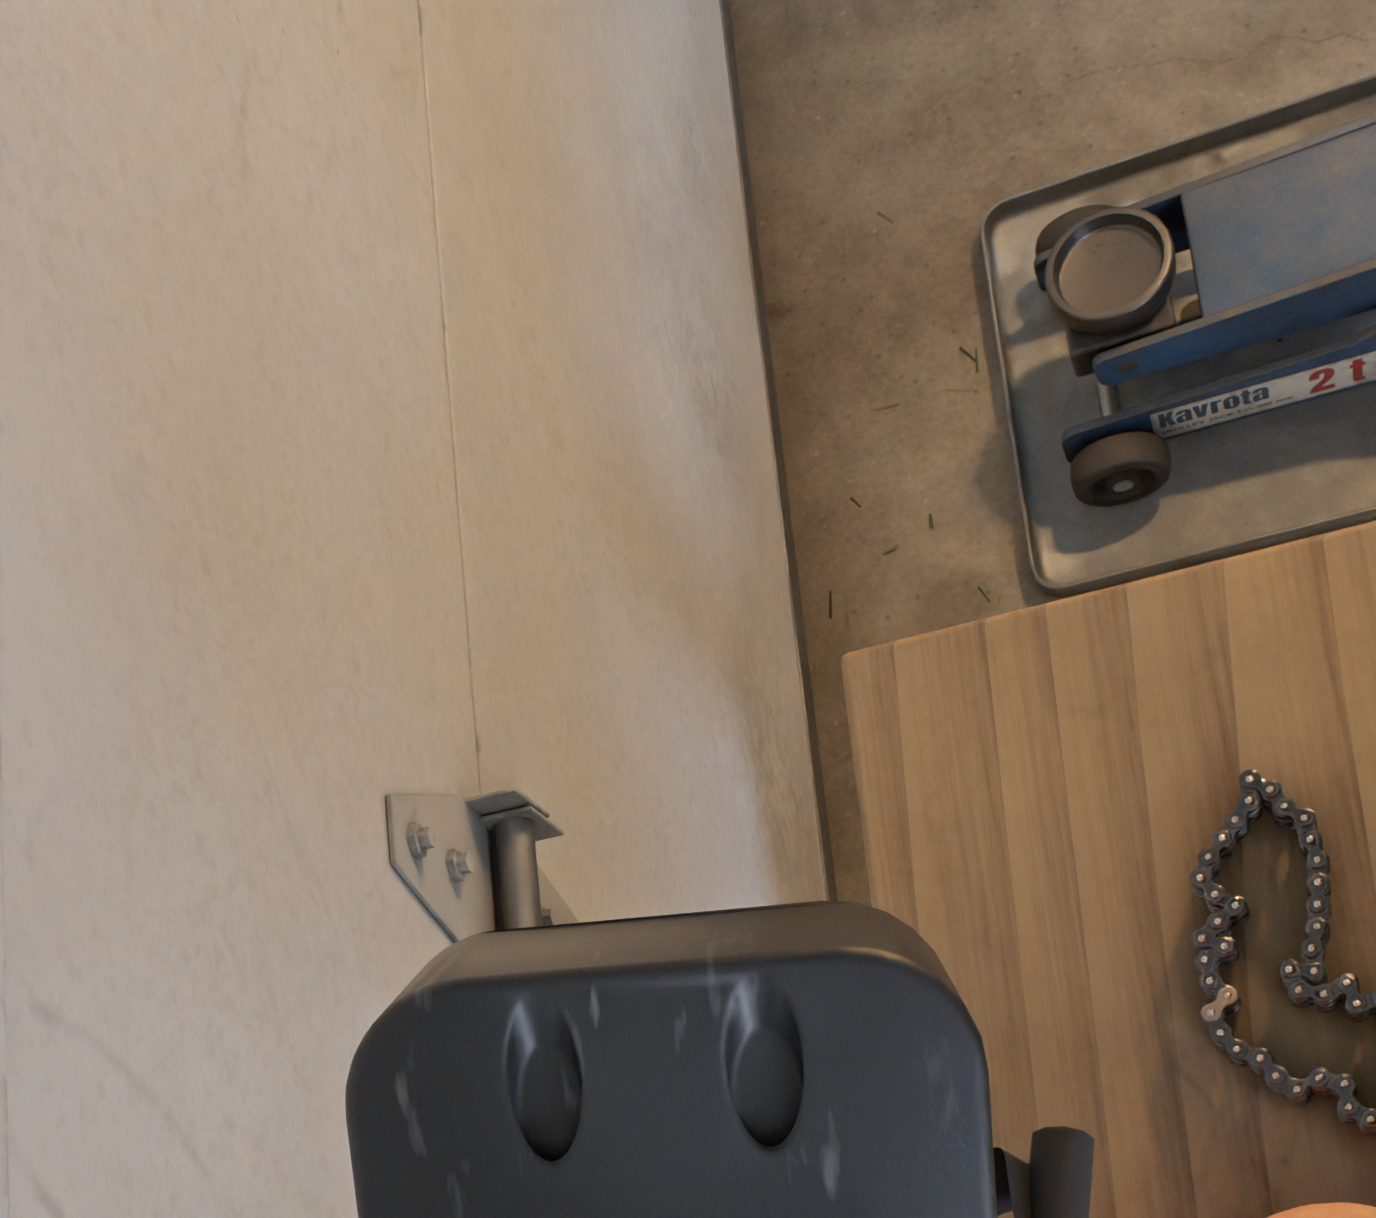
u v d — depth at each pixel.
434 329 0.783
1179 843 0.582
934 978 0.140
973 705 0.617
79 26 0.557
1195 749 0.585
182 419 0.574
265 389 0.629
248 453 0.610
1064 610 0.610
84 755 0.495
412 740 0.692
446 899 0.690
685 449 1.123
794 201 1.424
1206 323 1.157
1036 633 0.613
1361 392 1.221
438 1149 0.148
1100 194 1.320
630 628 0.963
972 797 0.612
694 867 0.997
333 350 0.685
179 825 0.533
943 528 1.326
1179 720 0.589
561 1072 0.147
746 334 1.328
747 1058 0.145
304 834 0.602
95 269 0.542
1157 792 0.587
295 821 0.597
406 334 0.753
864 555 1.348
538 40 0.986
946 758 0.618
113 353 0.543
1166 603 0.597
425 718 0.707
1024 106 1.359
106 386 0.537
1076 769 0.599
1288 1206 0.550
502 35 0.932
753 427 1.300
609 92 1.098
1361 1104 0.547
